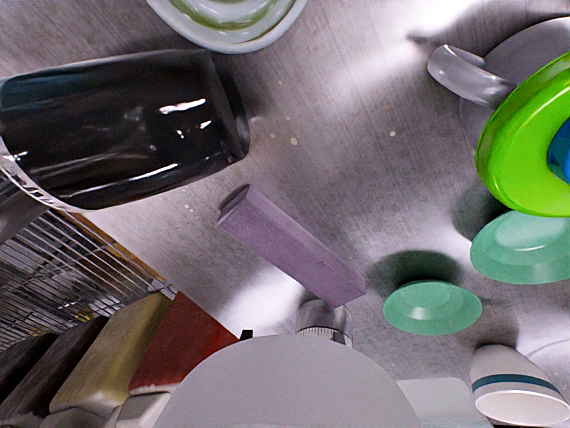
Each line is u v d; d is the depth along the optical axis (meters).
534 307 0.296
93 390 0.569
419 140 0.205
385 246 0.271
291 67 0.186
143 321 0.664
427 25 0.166
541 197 0.137
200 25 0.164
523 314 0.304
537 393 0.290
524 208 0.142
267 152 0.226
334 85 0.190
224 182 0.249
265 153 0.226
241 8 0.163
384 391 0.080
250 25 0.163
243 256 0.306
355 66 0.182
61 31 0.194
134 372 0.611
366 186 0.233
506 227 0.237
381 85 0.186
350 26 0.170
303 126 0.209
